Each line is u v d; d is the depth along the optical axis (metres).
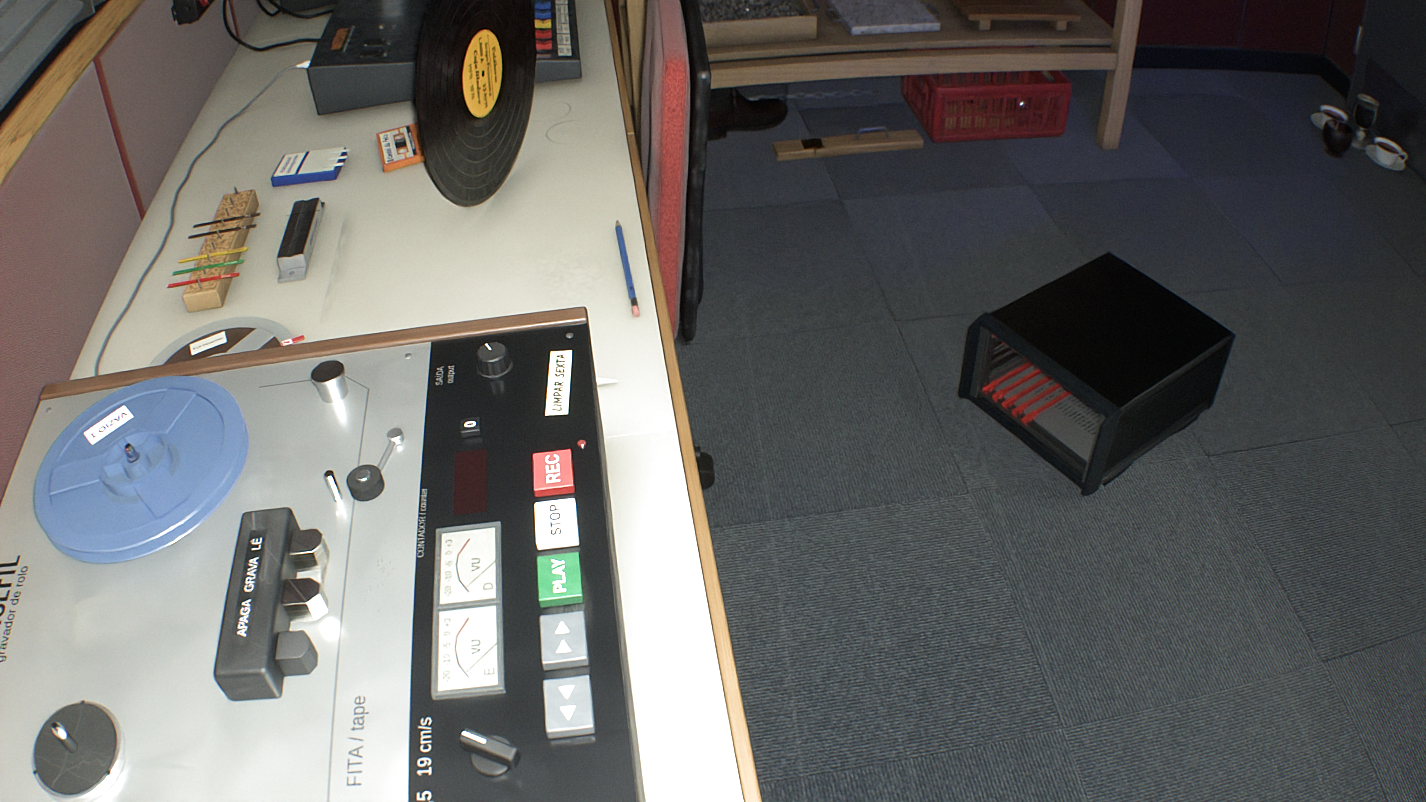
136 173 1.270
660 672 0.762
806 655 1.670
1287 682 1.573
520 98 1.262
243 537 0.636
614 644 0.612
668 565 0.834
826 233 2.523
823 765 1.526
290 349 0.814
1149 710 1.560
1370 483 1.882
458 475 0.712
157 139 1.346
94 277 1.133
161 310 1.110
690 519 0.868
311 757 0.556
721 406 2.093
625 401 0.972
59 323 1.034
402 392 0.777
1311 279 2.381
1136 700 1.576
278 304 1.104
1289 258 2.445
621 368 1.006
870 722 1.577
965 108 2.777
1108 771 1.489
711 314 2.305
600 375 1.000
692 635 0.785
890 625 1.706
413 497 0.700
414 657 0.607
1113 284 2.003
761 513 1.890
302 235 1.162
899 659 1.658
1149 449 1.939
